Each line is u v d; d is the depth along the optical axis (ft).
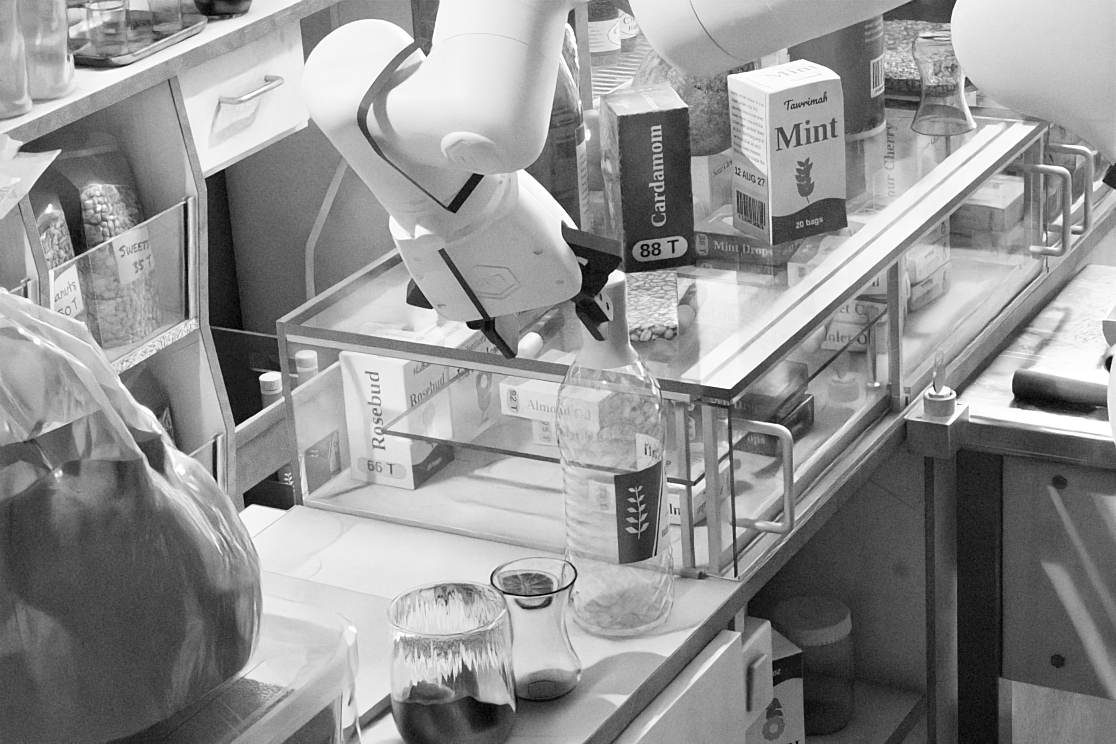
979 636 7.711
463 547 6.634
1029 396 7.455
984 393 7.511
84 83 10.943
